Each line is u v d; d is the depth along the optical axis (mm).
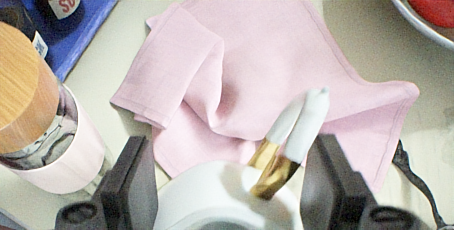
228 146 367
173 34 382
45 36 409
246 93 343
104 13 366
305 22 384
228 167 148
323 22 382
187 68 359
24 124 212
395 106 358
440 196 348
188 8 399
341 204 93
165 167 373
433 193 349
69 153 265
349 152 360
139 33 401
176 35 380
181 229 118
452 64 365
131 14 406
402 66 369
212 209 112
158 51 377
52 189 310
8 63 209
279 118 143
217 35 368
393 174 355
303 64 375
